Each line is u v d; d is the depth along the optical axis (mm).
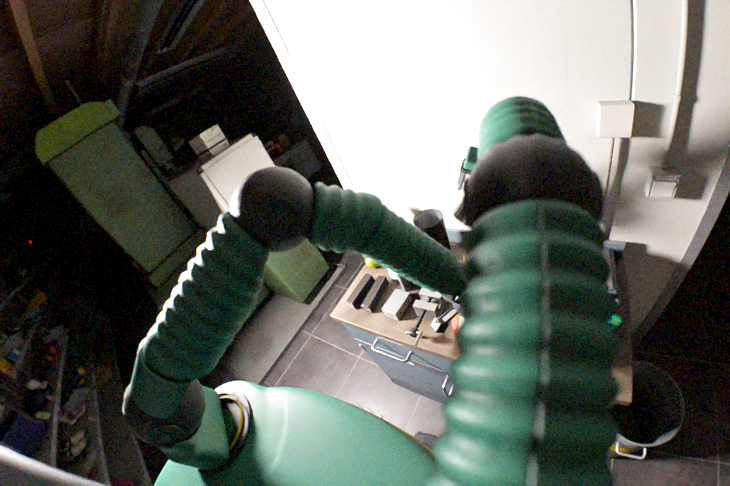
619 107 424
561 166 126
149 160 1823
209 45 3207
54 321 2554
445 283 367
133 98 3088
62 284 3840
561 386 79
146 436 218
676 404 549
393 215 315
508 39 488
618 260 643
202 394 297
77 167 1373
